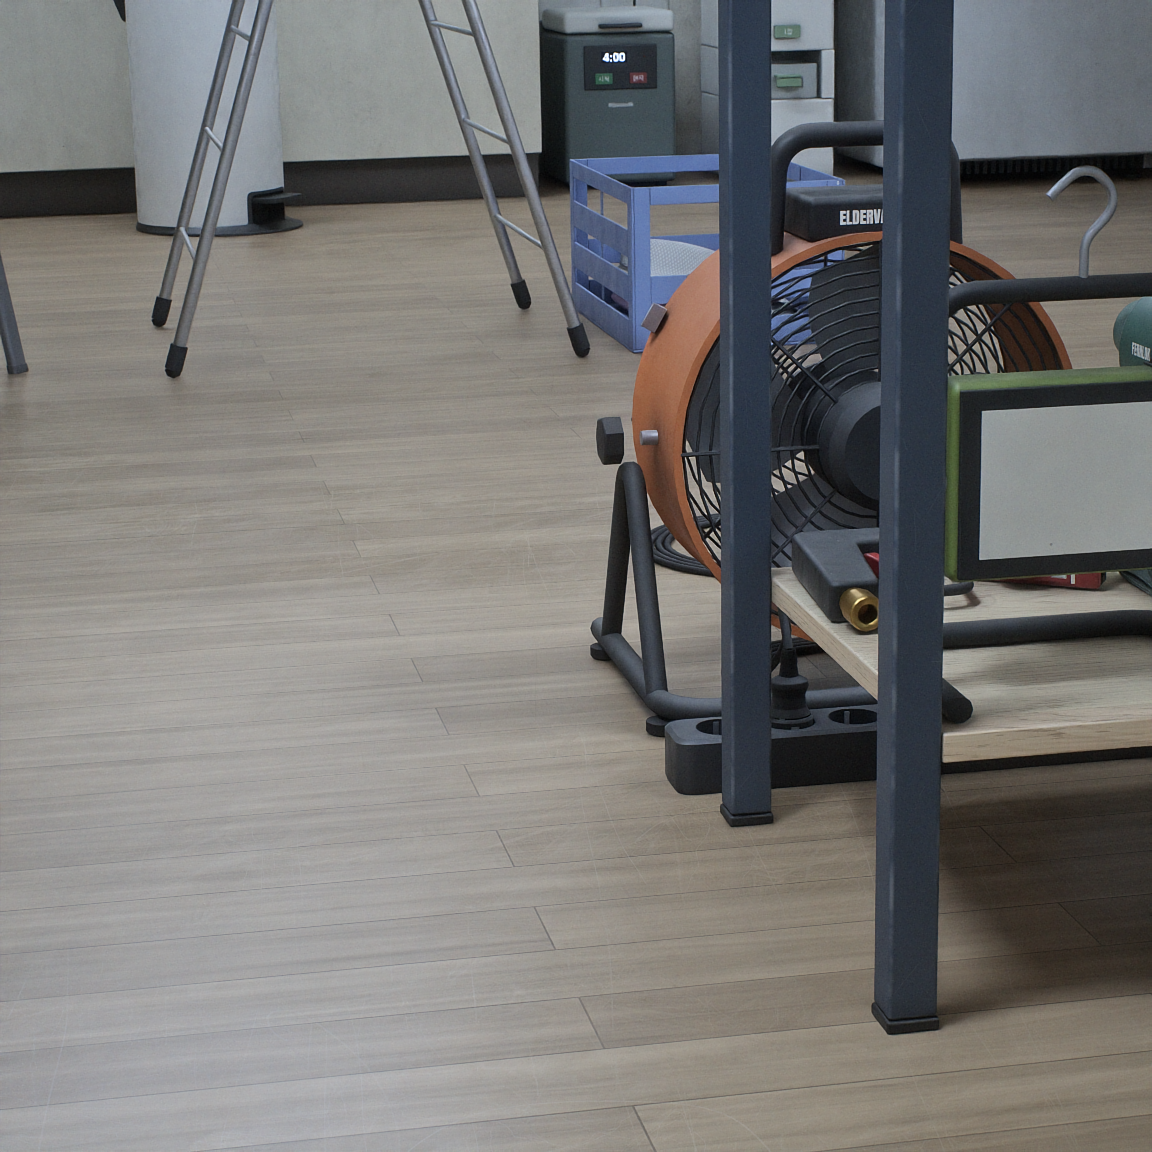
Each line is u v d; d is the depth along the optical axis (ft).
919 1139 4.515
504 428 10.729
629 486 6.884
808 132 6.725
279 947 5.405
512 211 18.341
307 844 5.998
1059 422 4.942
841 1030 4.957
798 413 6.754
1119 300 13.803
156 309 13.466
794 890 5.663
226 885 5.755
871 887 5.671
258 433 10.724
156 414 11.172
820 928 5.451
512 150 12.066
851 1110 4.628
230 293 14.667
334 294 14.552
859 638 5.434
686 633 7.670
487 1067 4.828
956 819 6.080
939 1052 4.854
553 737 6.735
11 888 5.761
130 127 18.409
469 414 11.039
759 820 6.063
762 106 5.662
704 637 7.624
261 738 6.772
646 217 12.310
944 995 5.106
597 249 13.830
